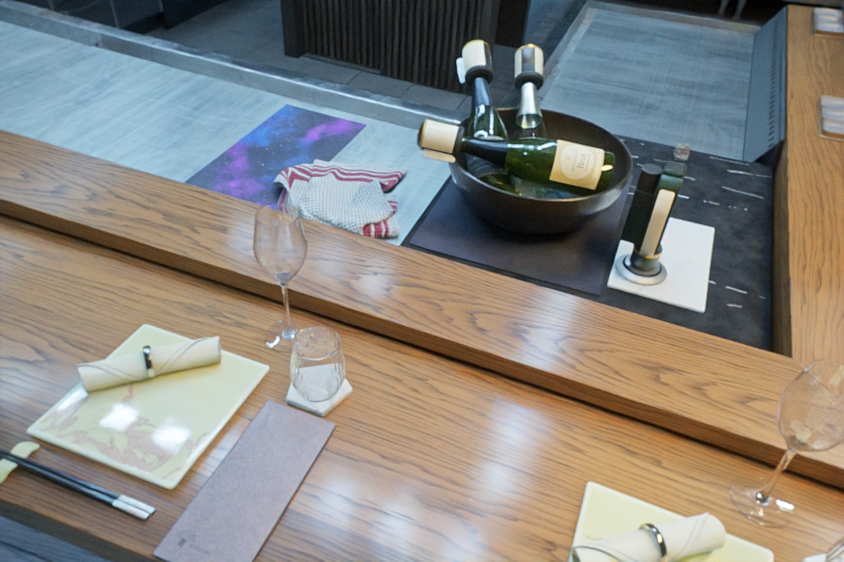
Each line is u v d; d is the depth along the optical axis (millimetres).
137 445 883
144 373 946
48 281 1127
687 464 927
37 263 1159
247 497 842
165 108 1717
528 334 1033
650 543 782
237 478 861
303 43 3748
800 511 887
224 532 807
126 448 879
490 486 880
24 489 845
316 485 866
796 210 1343
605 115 1844
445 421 954
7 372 980
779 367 1014
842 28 2068
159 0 3779
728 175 1583
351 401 971
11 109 1655
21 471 864
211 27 3974
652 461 927
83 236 1194
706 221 1434
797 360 1028
